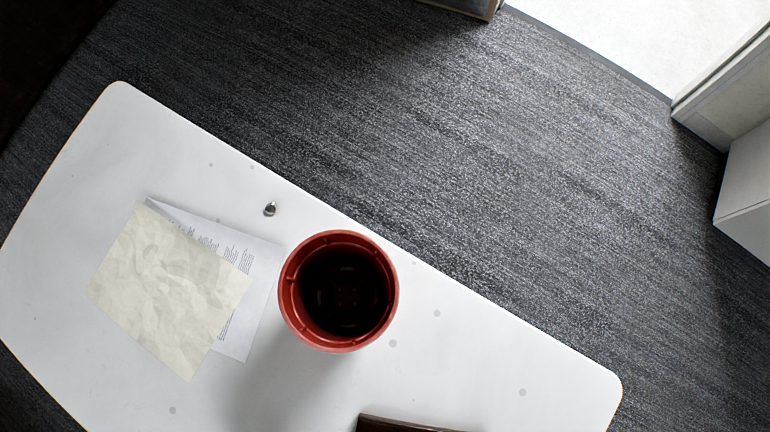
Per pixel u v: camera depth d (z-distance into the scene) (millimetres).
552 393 663
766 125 1262
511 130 1583
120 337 689
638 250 1460
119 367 675
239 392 667
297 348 687
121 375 671
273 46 1688
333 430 652
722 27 1746
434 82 1637
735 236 1354
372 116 1600
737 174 1354
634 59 1675
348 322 695
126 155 778
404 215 1501
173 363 678
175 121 795
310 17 1724
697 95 1415
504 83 1636
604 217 1494
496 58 1666
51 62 1587
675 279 1430
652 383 1334
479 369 676
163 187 760
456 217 1498
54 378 666
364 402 664
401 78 1642
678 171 1540
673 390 1324
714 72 1319
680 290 1418
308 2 1746
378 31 1701
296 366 679
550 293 1426
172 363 678
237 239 728
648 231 1478
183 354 682
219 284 713
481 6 1628
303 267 614
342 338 604
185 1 1766
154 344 686
